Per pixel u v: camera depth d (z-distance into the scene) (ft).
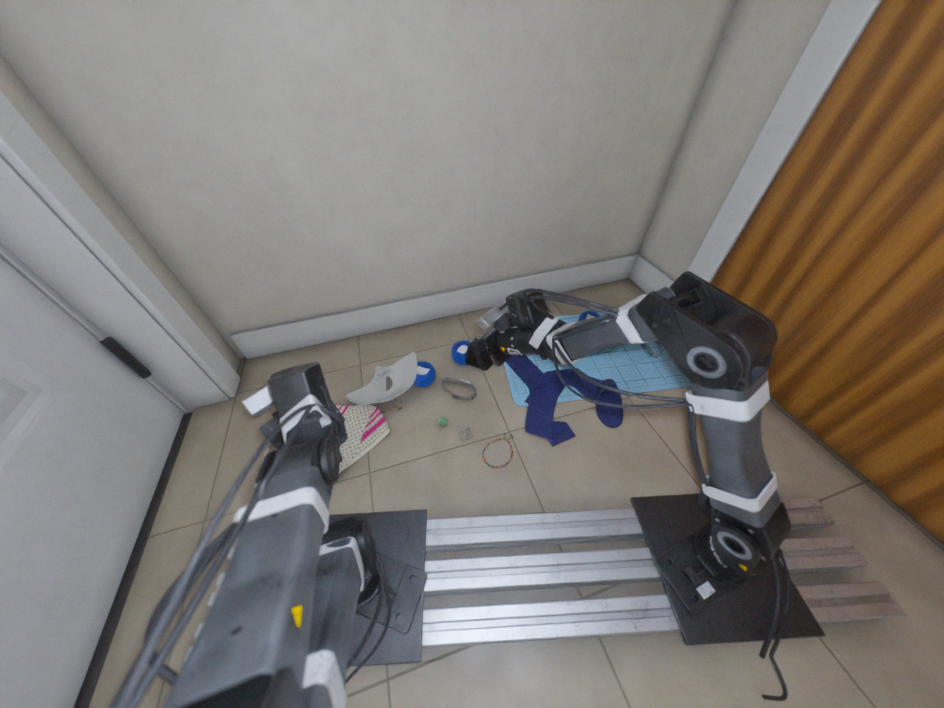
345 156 2.120
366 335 3.107
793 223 2.102
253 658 0.605
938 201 1.545
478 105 2.142
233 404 2.579
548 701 1.421
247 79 1.751
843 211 1.865
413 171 2.299
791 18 1.923
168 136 1.812
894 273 1.730
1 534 1.329
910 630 1.552
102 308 1.876
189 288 2.397
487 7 1.833
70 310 1.807
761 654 1.360
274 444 1.583
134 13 1.500
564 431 2.331
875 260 1.786
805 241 2.063
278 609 0.690
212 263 2.327
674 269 3.098
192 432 2.410
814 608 1.510
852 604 1.519
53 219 1.547
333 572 1.111
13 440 1.451
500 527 1.803
